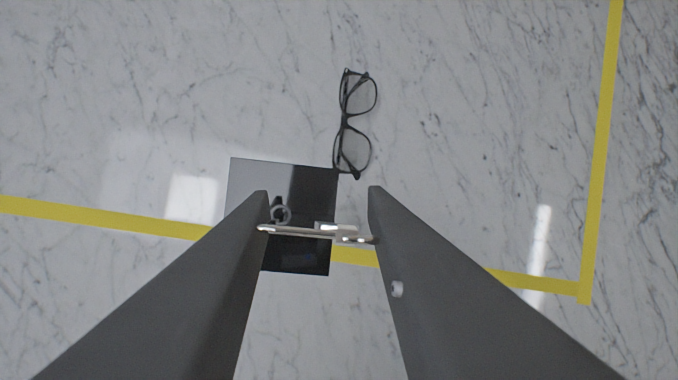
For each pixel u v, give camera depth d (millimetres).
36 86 389
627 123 470
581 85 465
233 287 64
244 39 417
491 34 454
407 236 76
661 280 464
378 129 430
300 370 405
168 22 408
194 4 413
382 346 417
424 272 63
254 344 401
